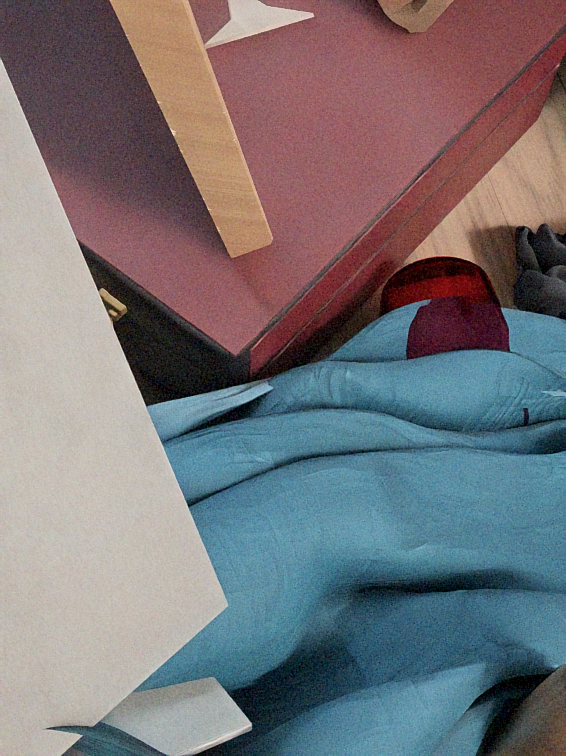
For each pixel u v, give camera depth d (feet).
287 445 1.340
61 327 0.815
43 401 0.829
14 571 0.873
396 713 1.113
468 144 1.776
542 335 1.666
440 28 1.827
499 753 1.245
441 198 1.846
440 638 1.240
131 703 1.135
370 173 1.655
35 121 1.662
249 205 1.439
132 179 1.617
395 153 1.679
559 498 1.485
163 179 1.621
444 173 1.762
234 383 1.553
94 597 0.947
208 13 1.807
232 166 1.342
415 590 1.361
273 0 1.834
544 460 1.464
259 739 1.123
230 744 1.194
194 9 1.810
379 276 1.820
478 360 1.529
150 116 1.683
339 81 1.749
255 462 1.300
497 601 1.249
